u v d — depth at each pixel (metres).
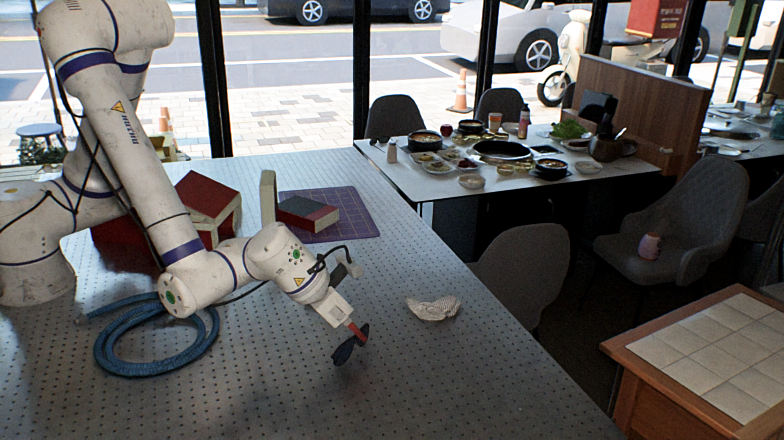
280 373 1.344
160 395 1.270
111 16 1.206
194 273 1.183
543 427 1.218
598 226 3.631
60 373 1.324
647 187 3.211
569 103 4.193
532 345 1.463
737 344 1.516
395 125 3.754
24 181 1.574
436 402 1.275
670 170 3.081
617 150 3.098
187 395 1.273
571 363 2.794
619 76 3.414
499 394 1.303
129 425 1.191
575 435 1.201
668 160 3.049
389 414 1.239
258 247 1.201
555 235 2.110
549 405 1.276
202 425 1.197
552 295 2.297
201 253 1.210
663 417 1.544
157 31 1.293
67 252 1.814
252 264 1.236
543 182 2.878
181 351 1.404
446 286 1.699
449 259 1.842
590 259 3.714
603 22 4.765
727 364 1.443
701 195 2.874
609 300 3.295
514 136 3.537
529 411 1.258
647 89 3.229
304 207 2.046
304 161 2.595
